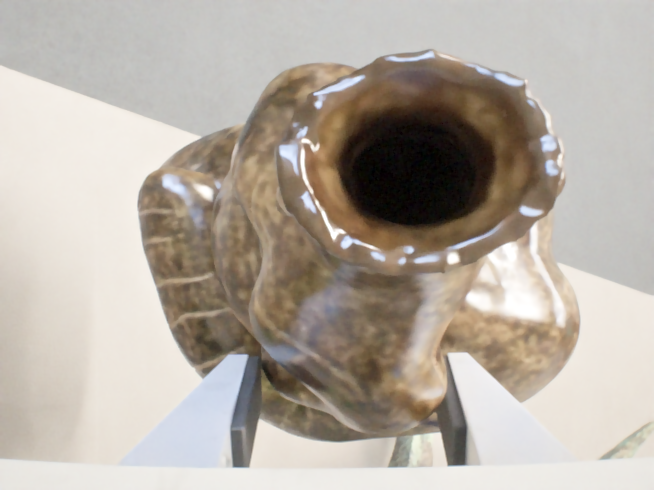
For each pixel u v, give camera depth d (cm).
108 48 148.0
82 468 9.3
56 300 26.8
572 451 45.5
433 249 10.0
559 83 250.6
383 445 35.6
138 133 29.9
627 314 51.7
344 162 11.0
